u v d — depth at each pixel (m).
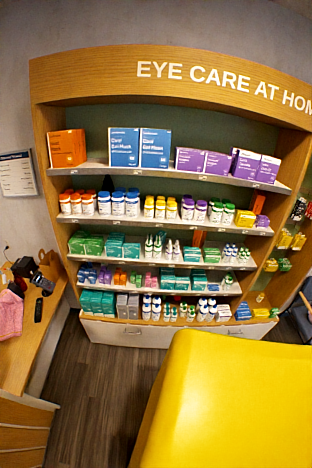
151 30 0.544
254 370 0.445
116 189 0.896
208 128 0.833
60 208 0.920
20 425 0.592
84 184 1.037
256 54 0.572
